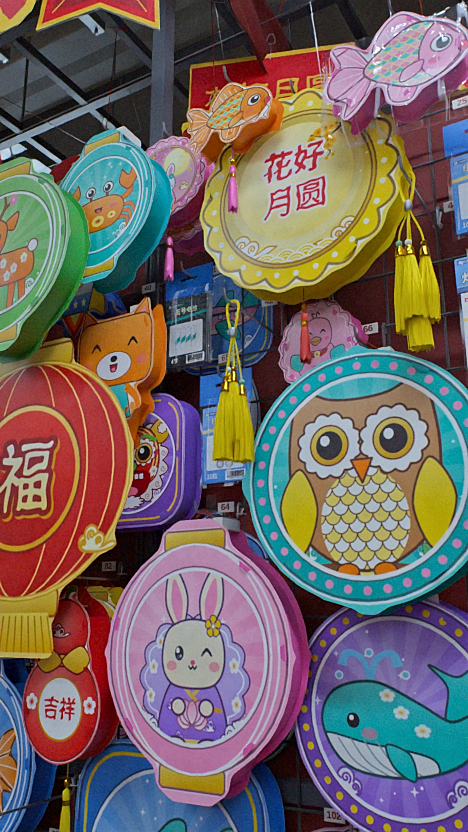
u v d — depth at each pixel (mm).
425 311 790
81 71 3380
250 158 1015
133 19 1075
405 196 927
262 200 987
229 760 824
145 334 1047
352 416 847
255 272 964
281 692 810
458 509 764
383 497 806
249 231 986
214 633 871
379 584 785
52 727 960
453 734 761
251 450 870
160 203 1045
